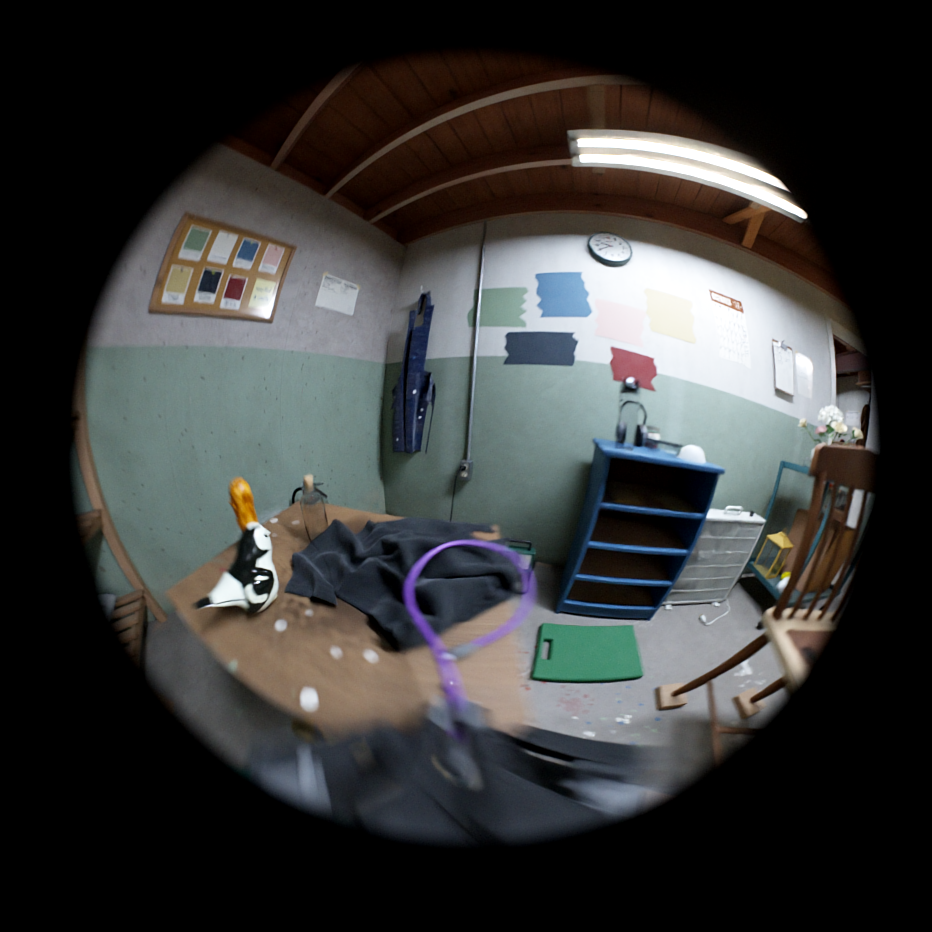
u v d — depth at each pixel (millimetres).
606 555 815
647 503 622
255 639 73
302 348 818
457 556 239
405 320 1302
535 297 959
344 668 92
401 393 1252
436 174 580
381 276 1126
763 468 471
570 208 687
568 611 734
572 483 1037
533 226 845
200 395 371
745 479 553
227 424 520
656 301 683
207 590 80
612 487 799
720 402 612
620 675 341
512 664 123
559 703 316
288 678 58
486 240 983
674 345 697
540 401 1049
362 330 1150
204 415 405
